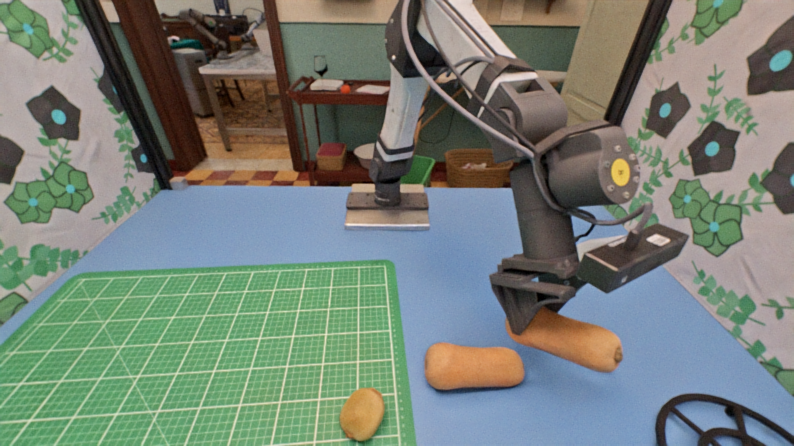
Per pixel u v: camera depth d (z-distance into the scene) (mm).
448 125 2750
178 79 2762
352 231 728
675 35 624
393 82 567
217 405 415
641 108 707
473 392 436
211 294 568
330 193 865
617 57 1281
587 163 289
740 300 504
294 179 2836
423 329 517
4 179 515
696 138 579
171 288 578
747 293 494
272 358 470
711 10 554
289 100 2592
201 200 827
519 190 364
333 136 2796
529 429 400
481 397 431
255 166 3039
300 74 2507
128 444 378
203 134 3703
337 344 490
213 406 414
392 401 422
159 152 823
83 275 601
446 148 2870
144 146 795
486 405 422
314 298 563
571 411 418
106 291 570
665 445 371
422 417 409
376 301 560
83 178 647
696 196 578
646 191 691
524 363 471
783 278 449
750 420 412
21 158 538
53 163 589
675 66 623
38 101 563
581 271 283
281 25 2318
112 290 572
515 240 709
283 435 388
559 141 309
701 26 571
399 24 467
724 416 415
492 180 2584
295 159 2883
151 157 816
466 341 500
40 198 568
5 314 518
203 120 4105
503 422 406
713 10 550
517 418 410
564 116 353
